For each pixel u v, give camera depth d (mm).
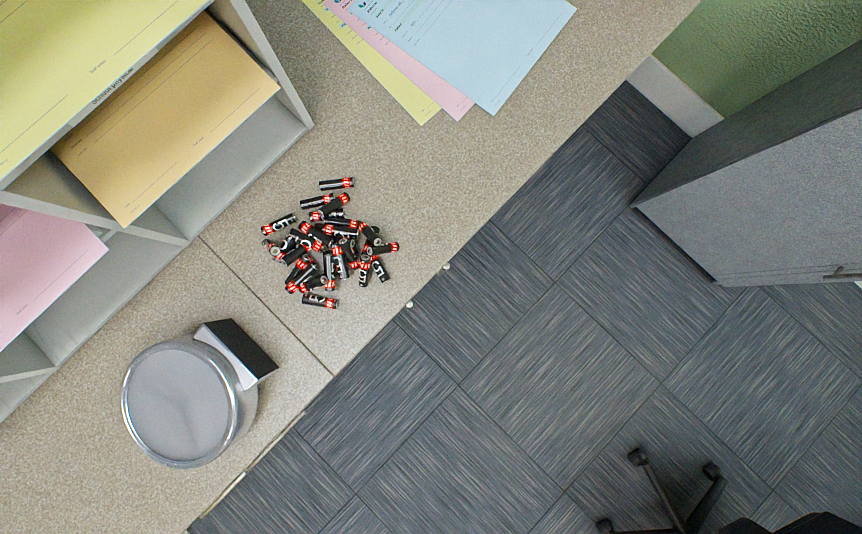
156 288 457
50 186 301
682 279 1371
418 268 460
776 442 1315
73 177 346
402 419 1321
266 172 472
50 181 307
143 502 433
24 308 323
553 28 487
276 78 366
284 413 443
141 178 331
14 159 222
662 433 1318
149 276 451
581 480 1302
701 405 1327
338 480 1301
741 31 1062
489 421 1321
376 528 1286
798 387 1334
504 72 481
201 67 341
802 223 911
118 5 231
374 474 1303
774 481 1302
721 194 1025
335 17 491
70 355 447
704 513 1190
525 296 1365
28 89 226
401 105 481
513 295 1365
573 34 490
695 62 1219
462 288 1367
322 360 449
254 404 411
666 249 1382
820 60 980
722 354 1345
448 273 1373
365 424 1320
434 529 1285
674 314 1359
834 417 1323
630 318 1357
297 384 446
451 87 480
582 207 1397
